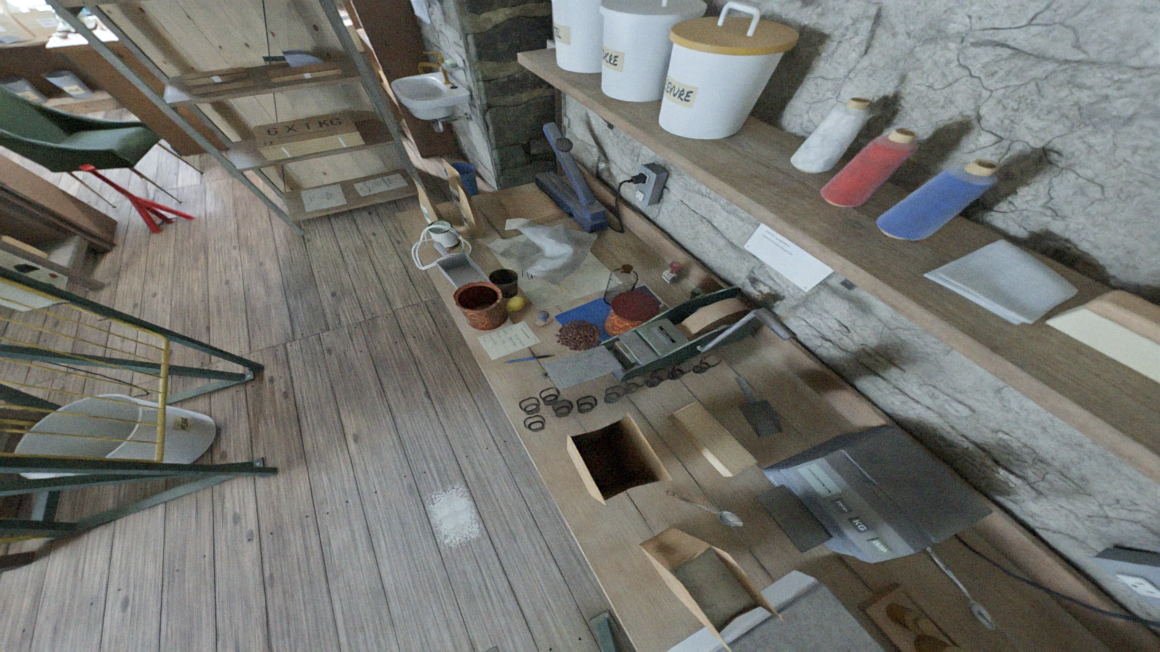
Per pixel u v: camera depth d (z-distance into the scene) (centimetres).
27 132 228.3
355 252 241.4
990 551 68.6
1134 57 34.2
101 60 249.7
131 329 203.3
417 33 236.4
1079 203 40.9
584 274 113.3
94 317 208.7
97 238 237.2
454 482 153.8
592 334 97.2
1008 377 36.1
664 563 53.0
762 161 58.3
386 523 144.4
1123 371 34.9
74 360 131.4
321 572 134.8
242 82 178.0
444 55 217.2
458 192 121.9
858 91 53.6
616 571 66.9
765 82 55.6
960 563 67.5
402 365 188.5
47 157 227.8
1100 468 51.8
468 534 142.1
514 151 244.4
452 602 129.2
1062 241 43.6
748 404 85.9
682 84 56.0
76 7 140.3
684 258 107.2
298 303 214.7
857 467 70.3
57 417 138.7
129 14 164.6
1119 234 39.7
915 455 65.0
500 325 100.7
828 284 73.8
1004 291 40.2
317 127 212.9
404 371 186.4
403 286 222.5
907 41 46.7
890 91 50.1
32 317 208.9
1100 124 37.2
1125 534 52.7
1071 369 35.0
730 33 51.5
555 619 126.4
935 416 68.2
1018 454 59.5
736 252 91.0
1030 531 64.3
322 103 223.4
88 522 143.9
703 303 87.0
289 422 170.1
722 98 55.6
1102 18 34.6
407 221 129.8
